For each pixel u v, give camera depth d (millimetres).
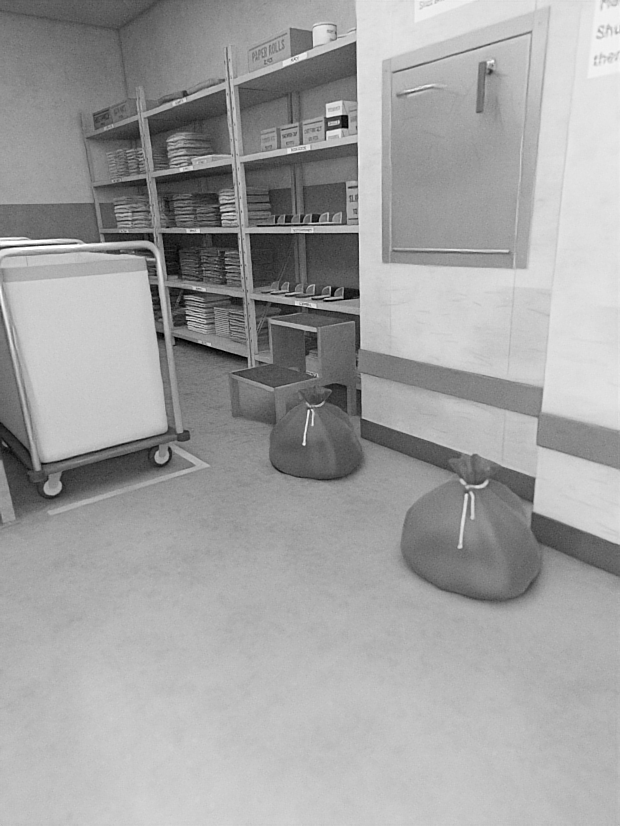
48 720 1237
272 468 2391
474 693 1251
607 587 1572
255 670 1339
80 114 5138
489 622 1458
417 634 1427
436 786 1059
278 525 1951
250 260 3641
